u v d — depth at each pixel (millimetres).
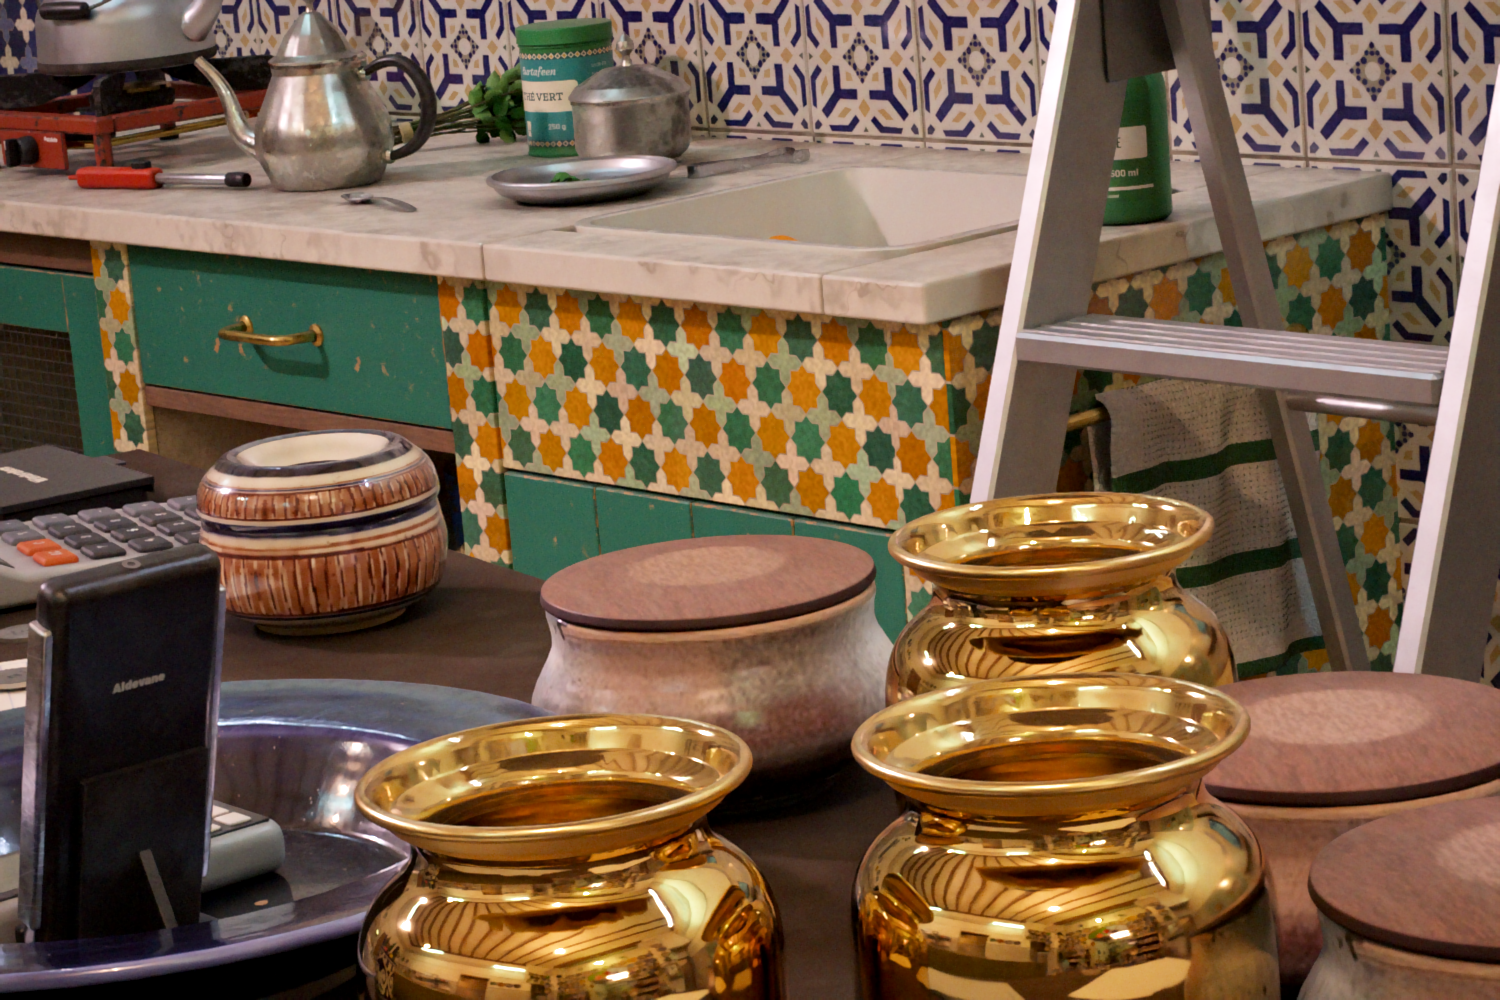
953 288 2727
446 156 3694
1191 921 839
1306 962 926
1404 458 3106
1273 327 2819
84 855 1020
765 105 3603
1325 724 969
